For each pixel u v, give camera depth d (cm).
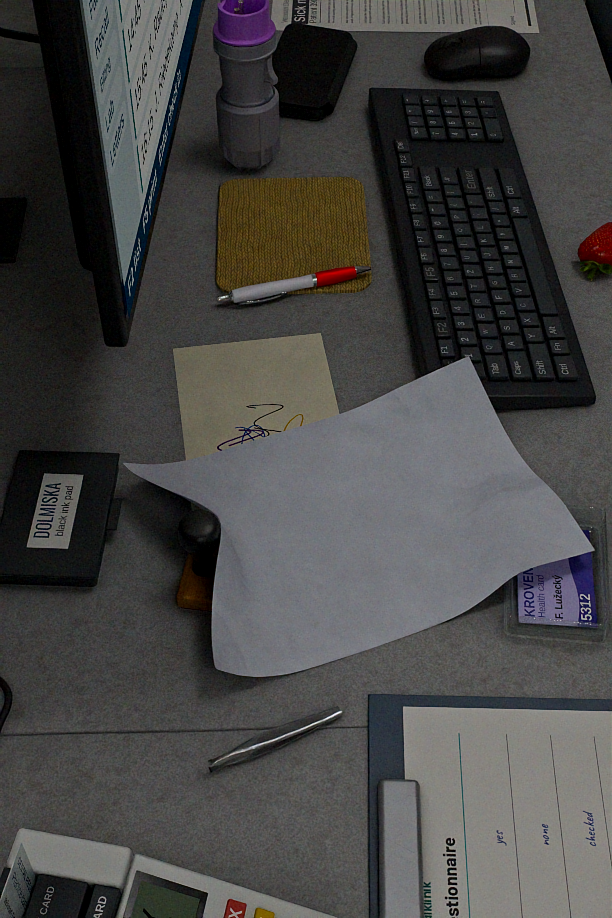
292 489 95.5
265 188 120.0
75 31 70.0
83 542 90.5
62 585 89.7
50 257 114.0
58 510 92.4
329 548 91.9
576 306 109.1
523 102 129.9
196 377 103.6
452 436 99.0
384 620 87.7
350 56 133.4
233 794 79.2
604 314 108.4
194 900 68.9
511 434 99.3
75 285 111.4
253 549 91.9
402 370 104.1
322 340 106.5
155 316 108.7
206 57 136.0
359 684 84.4
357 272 110.5
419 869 74.7
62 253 114.3
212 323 108.0
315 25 140.0
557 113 128.5
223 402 101.7
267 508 94.4
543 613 87.5
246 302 108.9
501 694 83.8
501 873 75.3
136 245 88.9
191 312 109.0
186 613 88.3
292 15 141.4
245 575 89.6
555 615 87.4
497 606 88.5
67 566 89.1
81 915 67.3
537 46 137.0
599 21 147.3
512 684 84.3
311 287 110.5
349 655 85.8
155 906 68.0
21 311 109.2
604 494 95.2
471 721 82.1
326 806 78.6
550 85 131.9
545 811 77.9
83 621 87.9
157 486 96.0
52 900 67.2
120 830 77.7
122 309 85.8
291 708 83.2
